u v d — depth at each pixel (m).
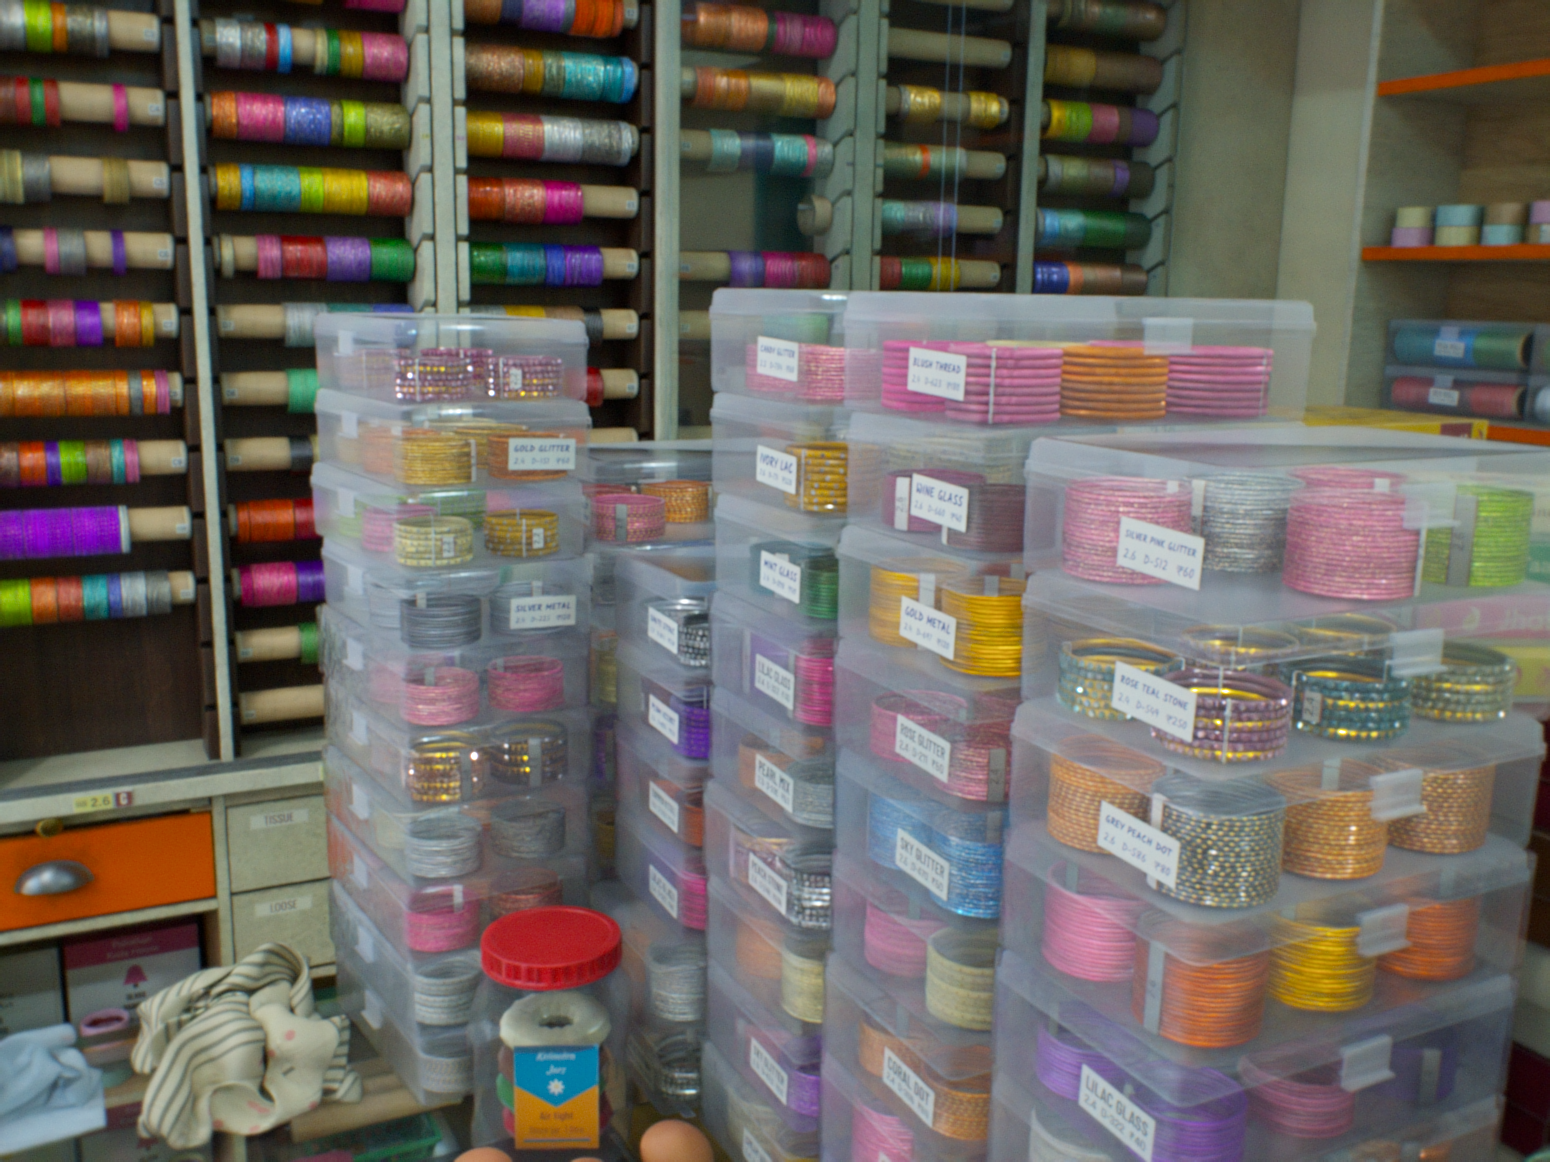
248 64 2.041
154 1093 1.098
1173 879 0.688
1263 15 2.809
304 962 1.251
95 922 2.119
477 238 2.340
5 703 2.147
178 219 2.025
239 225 2.172
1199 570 0.656
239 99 2.037
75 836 2.084
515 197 2.235
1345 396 2.529
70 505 2.137
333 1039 1.158
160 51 2.018
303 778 2.181
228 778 2.129
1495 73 2.235
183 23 1.948
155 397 2.053
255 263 2.093
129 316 2.020
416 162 2.150
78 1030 2.351
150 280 2.130
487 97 2.305
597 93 2.276
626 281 2.420
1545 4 2.393
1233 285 2.905
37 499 2.115
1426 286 2.571
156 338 2.148
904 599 0.854
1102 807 0.730
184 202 2.024
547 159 2.271
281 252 2.103
